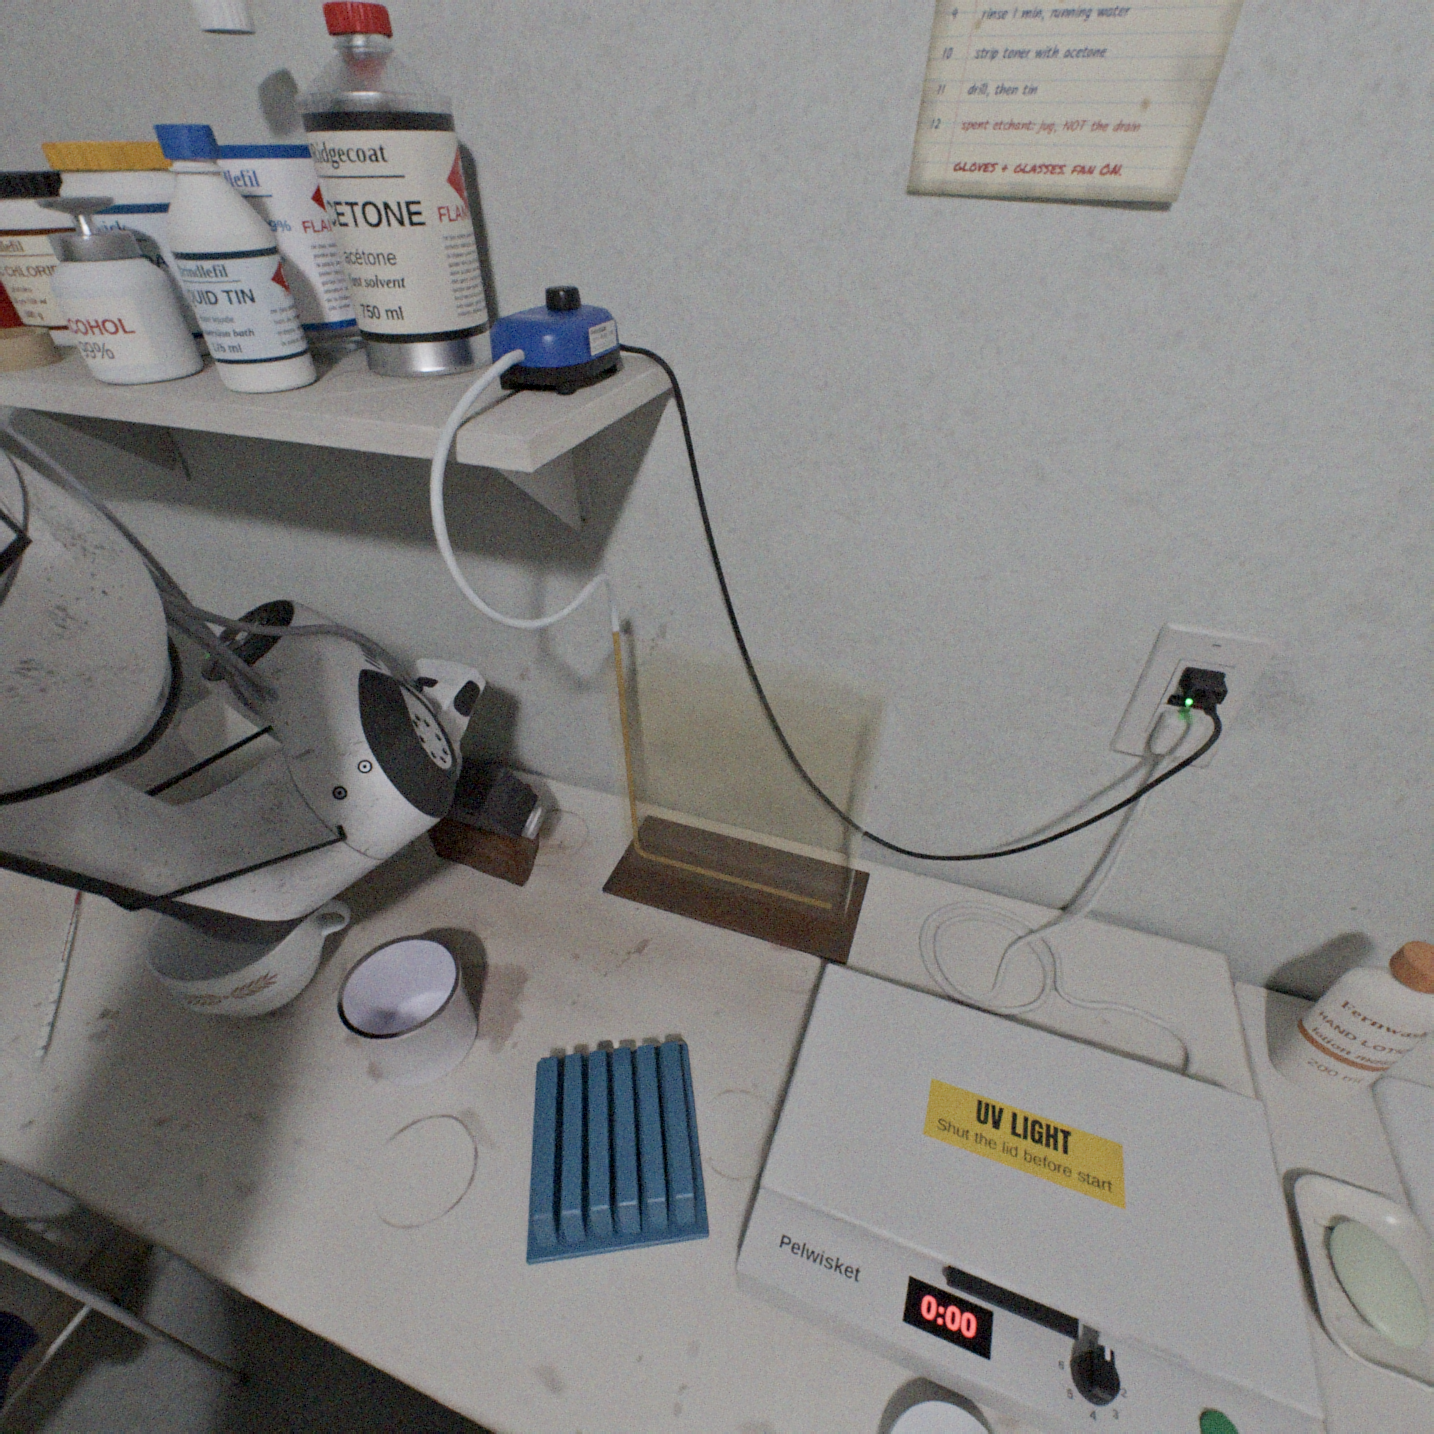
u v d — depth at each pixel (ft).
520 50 1.450
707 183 1.474
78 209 1.385
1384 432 1.340
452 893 2.318
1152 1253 1.381
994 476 1.615
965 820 2.223
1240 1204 1.444
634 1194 1.535
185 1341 3.699
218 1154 1.717
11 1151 1.726
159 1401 3.522
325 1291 1.508
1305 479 1.423
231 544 2.641
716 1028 1.954
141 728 0.937
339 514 2.368
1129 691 1.801
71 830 1.028
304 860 1.419
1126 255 1.318
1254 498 1.471
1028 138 1.266
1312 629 1.577
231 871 1.383
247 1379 3.568
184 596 1.341
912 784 2.211
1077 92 1.214
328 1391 3.546
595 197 1.560
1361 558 1.468
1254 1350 1.269
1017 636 1.817
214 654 1.278
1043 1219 1.426
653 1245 1.555
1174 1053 1.891
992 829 2.207
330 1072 1.868
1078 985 2.046
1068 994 2.003
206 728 2.998
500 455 1.265
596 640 2.307
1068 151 1.256
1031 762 2.020
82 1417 3.480
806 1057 1.684
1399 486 1.379
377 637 2.667
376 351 1.559
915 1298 1.371
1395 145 1.131
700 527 1.942
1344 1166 1.800
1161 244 1.292
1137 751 1.870
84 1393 3.547
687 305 1.625
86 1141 1.742
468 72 1.504
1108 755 1.925
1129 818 2.017
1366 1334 1.536
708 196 1.487
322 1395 3.534
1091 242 1.324
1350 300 1.251
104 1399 3.529
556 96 1.475
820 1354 1.424
